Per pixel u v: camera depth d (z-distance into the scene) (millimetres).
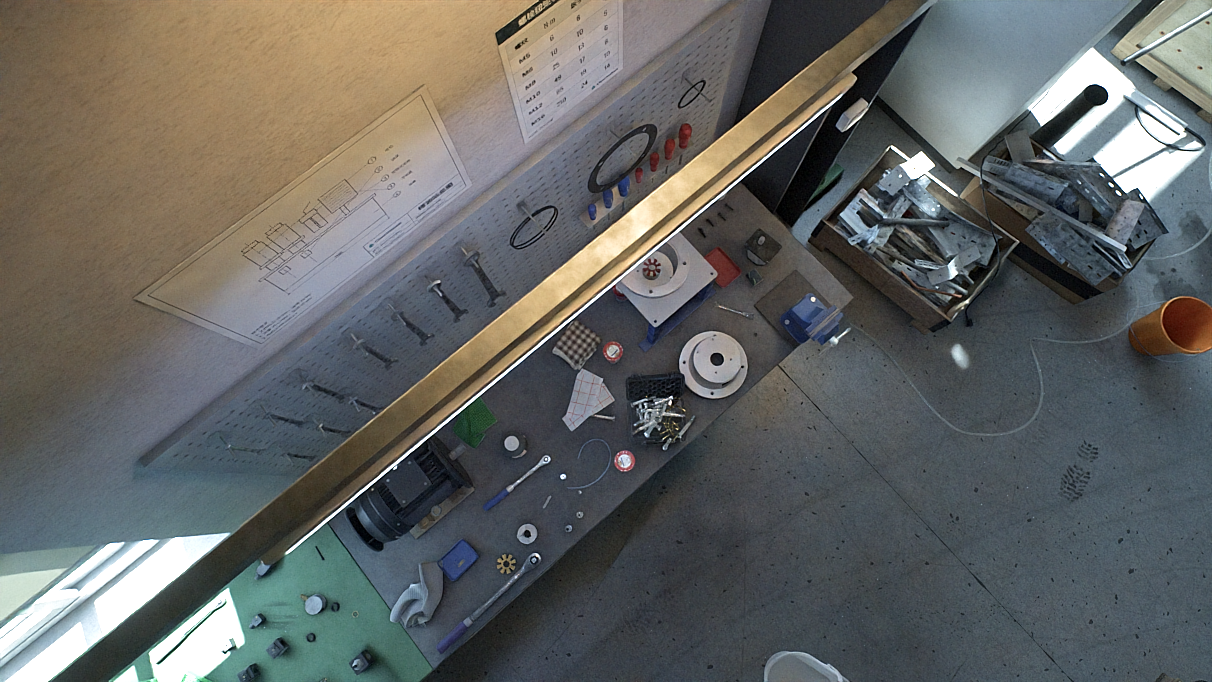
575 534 2585
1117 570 3315
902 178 3401
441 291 1878
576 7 1411
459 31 1231
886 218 3283
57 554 1815
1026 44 2907
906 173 3390
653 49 1785
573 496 2616
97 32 813
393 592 2551
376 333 1905
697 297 2777
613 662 3264
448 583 2554
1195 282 3629
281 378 1730
